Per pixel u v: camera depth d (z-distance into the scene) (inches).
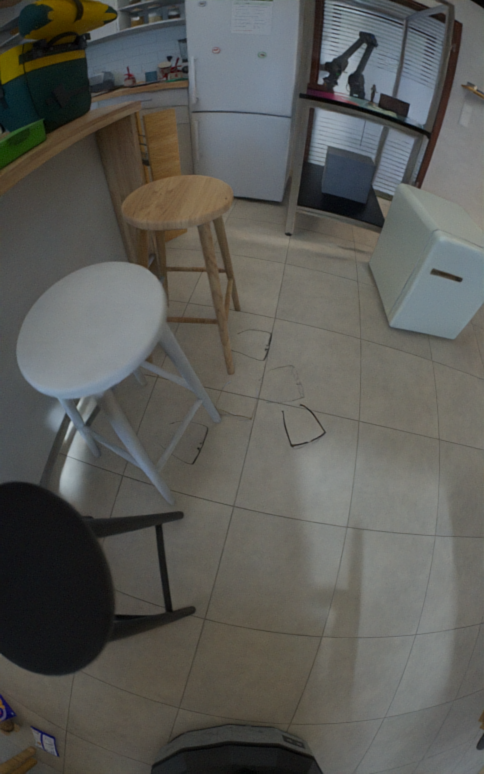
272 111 44.63
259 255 59.45
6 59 6.81
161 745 21.58
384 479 39.54
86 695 25.05
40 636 10.73
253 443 42.29
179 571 34.86
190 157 62.19
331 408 44.44
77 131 17.33
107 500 38.74
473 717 16.17
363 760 17.57
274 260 58.76
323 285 55.69
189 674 28.23
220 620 31.96
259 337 49.96
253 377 46.72
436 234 31.66
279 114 45.02
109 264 22.00
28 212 23.21
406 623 29.78
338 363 47.83
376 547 35.41
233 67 35.09
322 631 30.71
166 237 55.12
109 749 19.91
